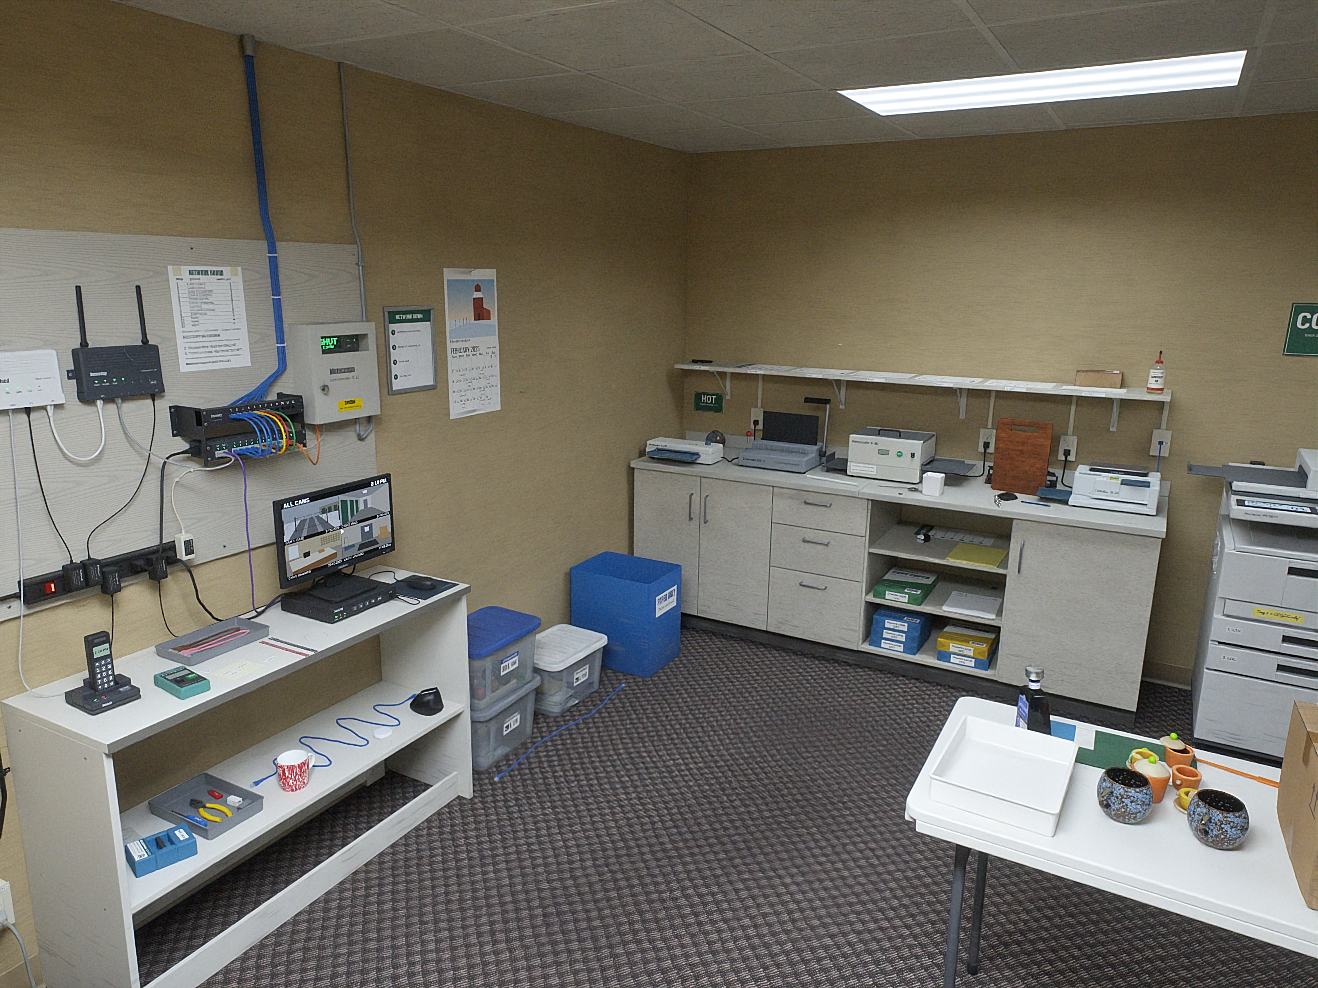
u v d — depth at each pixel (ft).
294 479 9.376
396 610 9.238
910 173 14.190
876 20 7.493
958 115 11.956
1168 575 13.576
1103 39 8.115
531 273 12.457
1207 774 6.841
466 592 9.945
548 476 13.425
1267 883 5.655
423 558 11.300
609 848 9.739
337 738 9.596
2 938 7.595
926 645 14.163
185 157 8.036
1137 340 13.153
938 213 14.107
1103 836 6.061
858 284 14.922
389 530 9.729
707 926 8.624
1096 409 13.586
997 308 13.966
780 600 14.520
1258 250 12.280
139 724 6.939
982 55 8.685
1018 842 5.998
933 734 12.236
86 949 7.432
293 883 8.723
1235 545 11.163
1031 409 14.020
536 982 7.941
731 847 9.785
